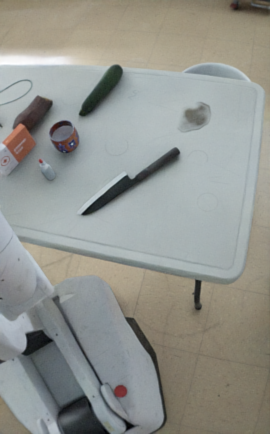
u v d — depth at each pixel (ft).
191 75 3.451
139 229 2.901
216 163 3.041
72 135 3.038
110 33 7.345
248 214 2.836
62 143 3.039
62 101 3.522
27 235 3.003
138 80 3.503
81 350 3.791
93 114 3.402
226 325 4.842
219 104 3.274
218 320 4.882
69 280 4.066
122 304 5.131
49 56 7.302
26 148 3.268
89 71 3.641
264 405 4.358
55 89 3.603
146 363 4.126
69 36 7.492
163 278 5.202
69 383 3.677
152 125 3.267
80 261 5.450
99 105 3.436
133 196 3.017
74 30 7.559
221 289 5.039
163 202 2.963
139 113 3.338
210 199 2.923
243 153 3.047
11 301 1.665
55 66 3.746
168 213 2.922
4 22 8.187
